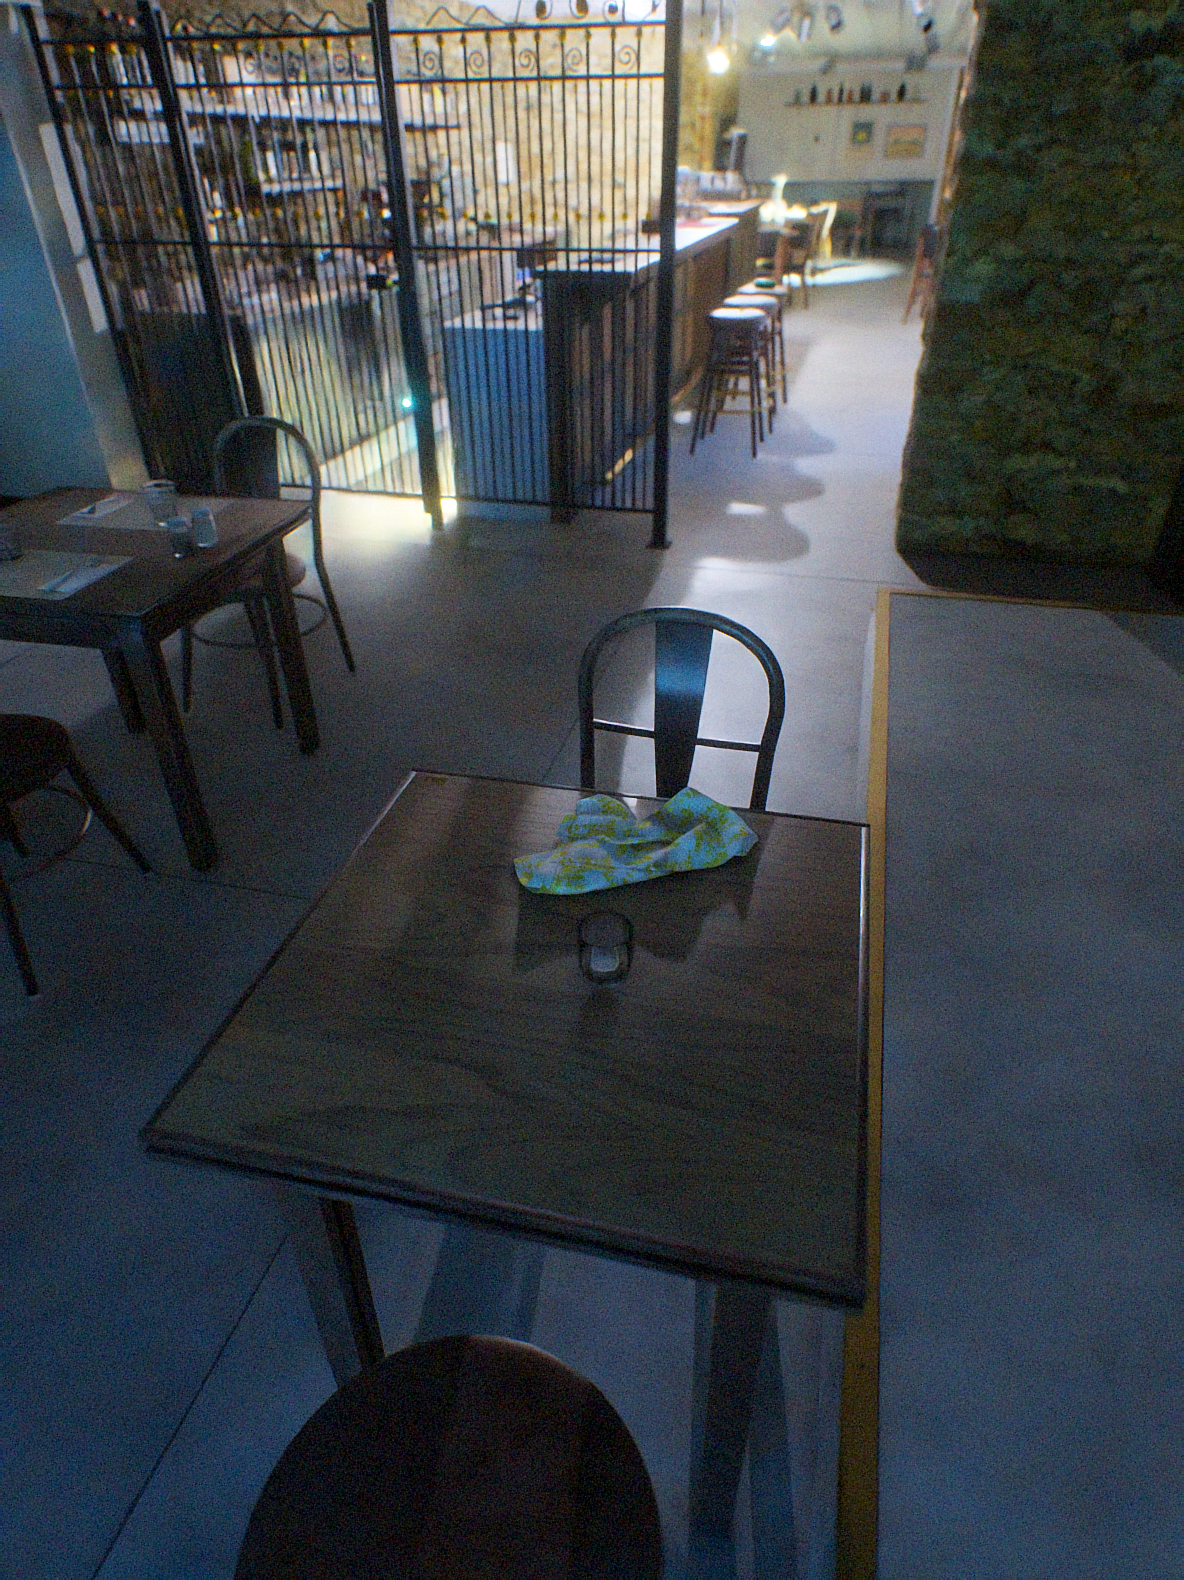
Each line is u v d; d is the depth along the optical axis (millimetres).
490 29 3659
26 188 4189
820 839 1354
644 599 4033
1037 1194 1310
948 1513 1009
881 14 10694
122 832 2392
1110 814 2049
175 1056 2008
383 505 5135
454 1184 907
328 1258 1147
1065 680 2562
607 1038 1054
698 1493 1350
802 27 9873
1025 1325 1166
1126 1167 1344
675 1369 1485
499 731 3120
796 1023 1069
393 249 4115
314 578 4261
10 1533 1325
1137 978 1646
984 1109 1425
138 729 3114
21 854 2543
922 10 10235
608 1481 962
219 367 4632
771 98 16590
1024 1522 1003
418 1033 1063
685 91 12642
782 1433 1411
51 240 4343
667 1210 883
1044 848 1952
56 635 2218
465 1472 973
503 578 4242
